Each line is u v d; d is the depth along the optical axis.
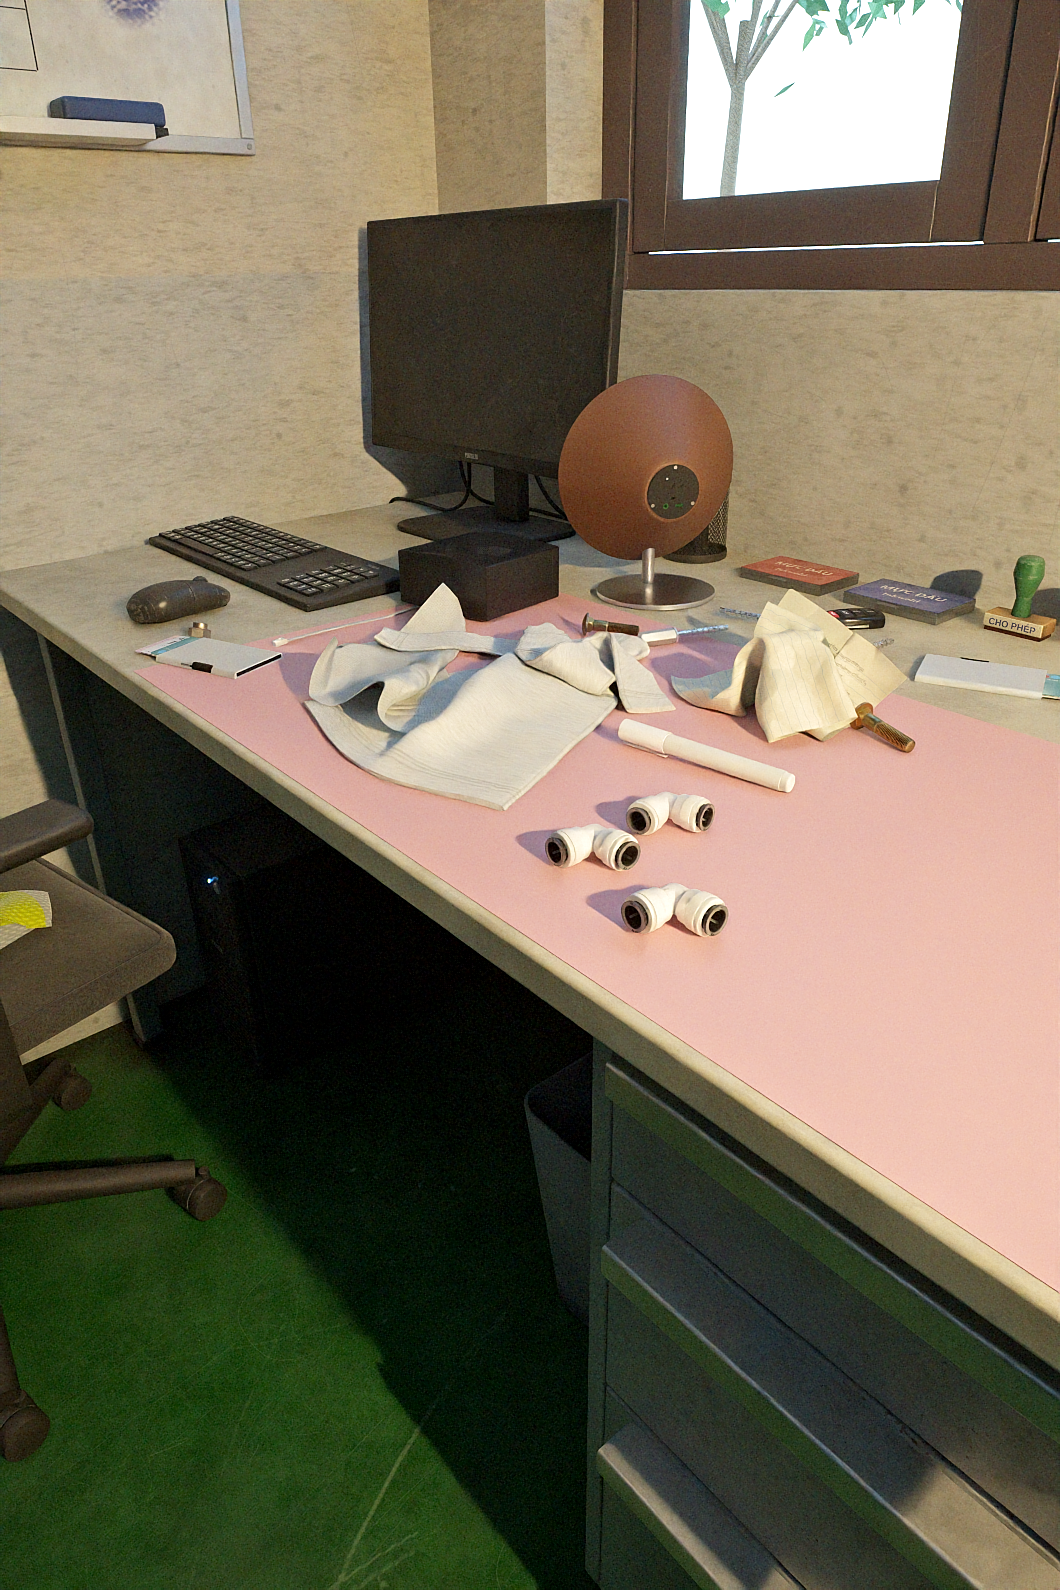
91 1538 0.965
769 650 0.773
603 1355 0.728
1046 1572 0.447
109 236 1.259
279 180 1.367
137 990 1.549
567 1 1.280
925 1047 0.467
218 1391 1.095
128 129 1.164
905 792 0.694
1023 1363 0.387
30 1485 1.009
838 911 0.567
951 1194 0.392
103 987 1.012
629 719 0.762
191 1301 1.194
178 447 1.402
